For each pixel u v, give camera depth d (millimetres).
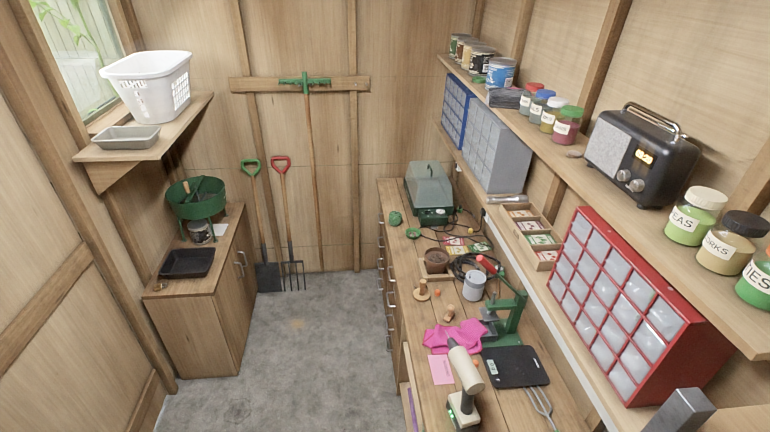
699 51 868
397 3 2088
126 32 1902
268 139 2464
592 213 990
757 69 750
